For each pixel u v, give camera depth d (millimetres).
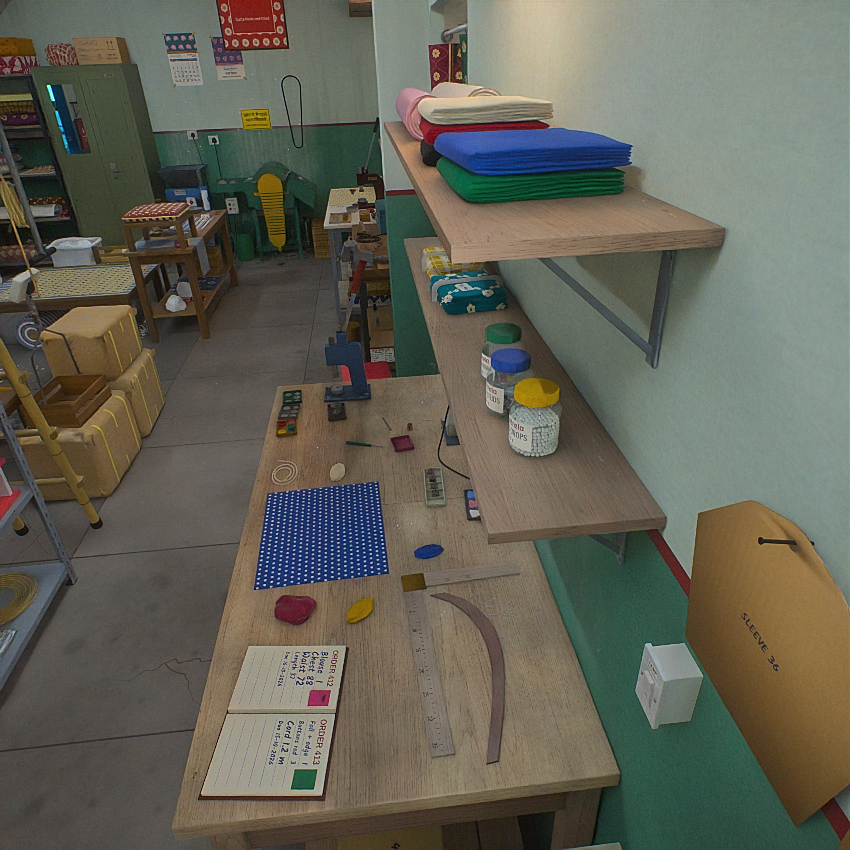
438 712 1074
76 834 1739
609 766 987
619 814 1007
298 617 1252
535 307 1277
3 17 5987
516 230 590
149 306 4779
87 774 1888
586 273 958
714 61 573
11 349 4906
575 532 740
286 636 1237
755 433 556
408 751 1020
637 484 801
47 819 1777
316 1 6174
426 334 3357
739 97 540
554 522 741
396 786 971
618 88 787
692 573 658
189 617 2420
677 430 703
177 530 2885
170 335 5051
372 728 1058
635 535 848
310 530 1518
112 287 4823
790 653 504
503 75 1392
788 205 488
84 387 3244
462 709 1083
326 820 959
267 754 1015
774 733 534
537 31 1111
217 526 2900
